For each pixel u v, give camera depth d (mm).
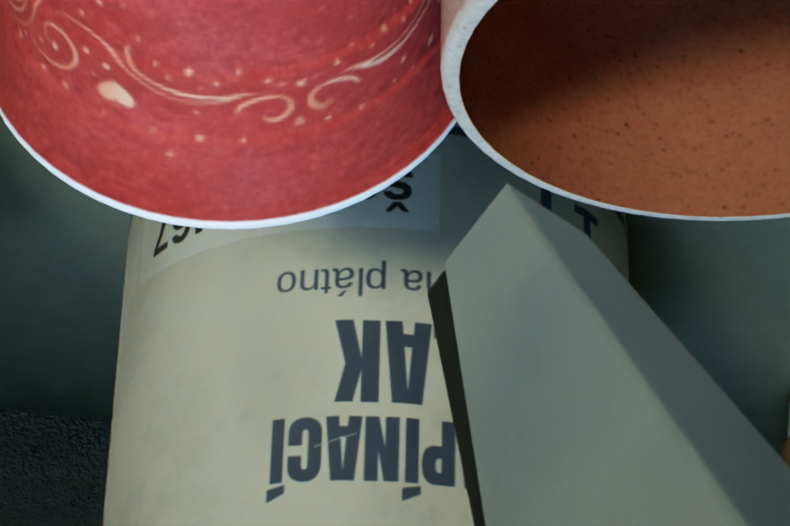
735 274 496
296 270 398
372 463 379
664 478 70
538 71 299
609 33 311
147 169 303
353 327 391
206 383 396
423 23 303
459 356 94
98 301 516
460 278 100
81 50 293
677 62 311
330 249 399
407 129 311
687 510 67
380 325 391
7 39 311
